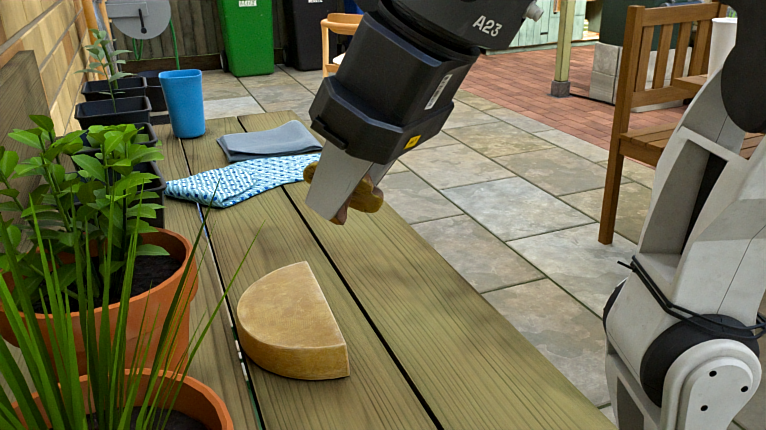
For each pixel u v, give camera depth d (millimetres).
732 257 700
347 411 406
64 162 894
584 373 1698
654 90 2217
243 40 5424
